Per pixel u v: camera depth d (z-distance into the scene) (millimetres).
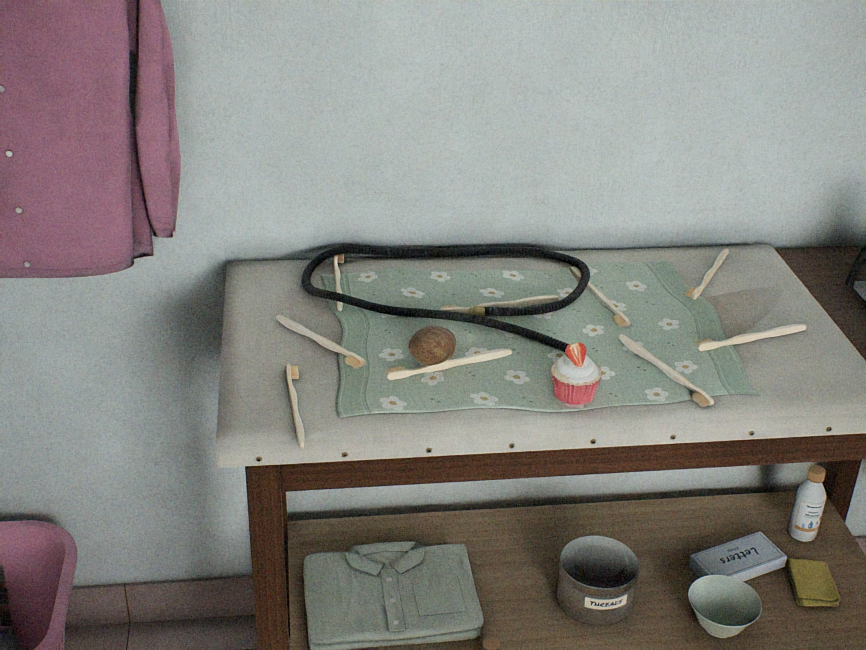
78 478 2107
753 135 1923
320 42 1753
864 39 1861
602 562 1958
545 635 1933
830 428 1581
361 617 1910
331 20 1738
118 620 2280
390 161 1866
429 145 1861
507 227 1954
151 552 2216
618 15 1790
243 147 1823
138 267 1907
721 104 1888
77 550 2191
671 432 1553
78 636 2254
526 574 2057
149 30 1641
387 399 1567
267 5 1715
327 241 1925
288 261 1912
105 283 1914
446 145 1864
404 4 1740
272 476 1536
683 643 1926
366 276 1865
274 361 1644
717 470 2288
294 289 1826
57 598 1924
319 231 1914
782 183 1977
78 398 2020
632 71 1839
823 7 1825
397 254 1924
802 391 1617
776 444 1634
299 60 1763
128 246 1820
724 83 1869
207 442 2102
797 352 1706
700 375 1641
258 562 1609
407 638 1899
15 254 1806
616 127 1885
